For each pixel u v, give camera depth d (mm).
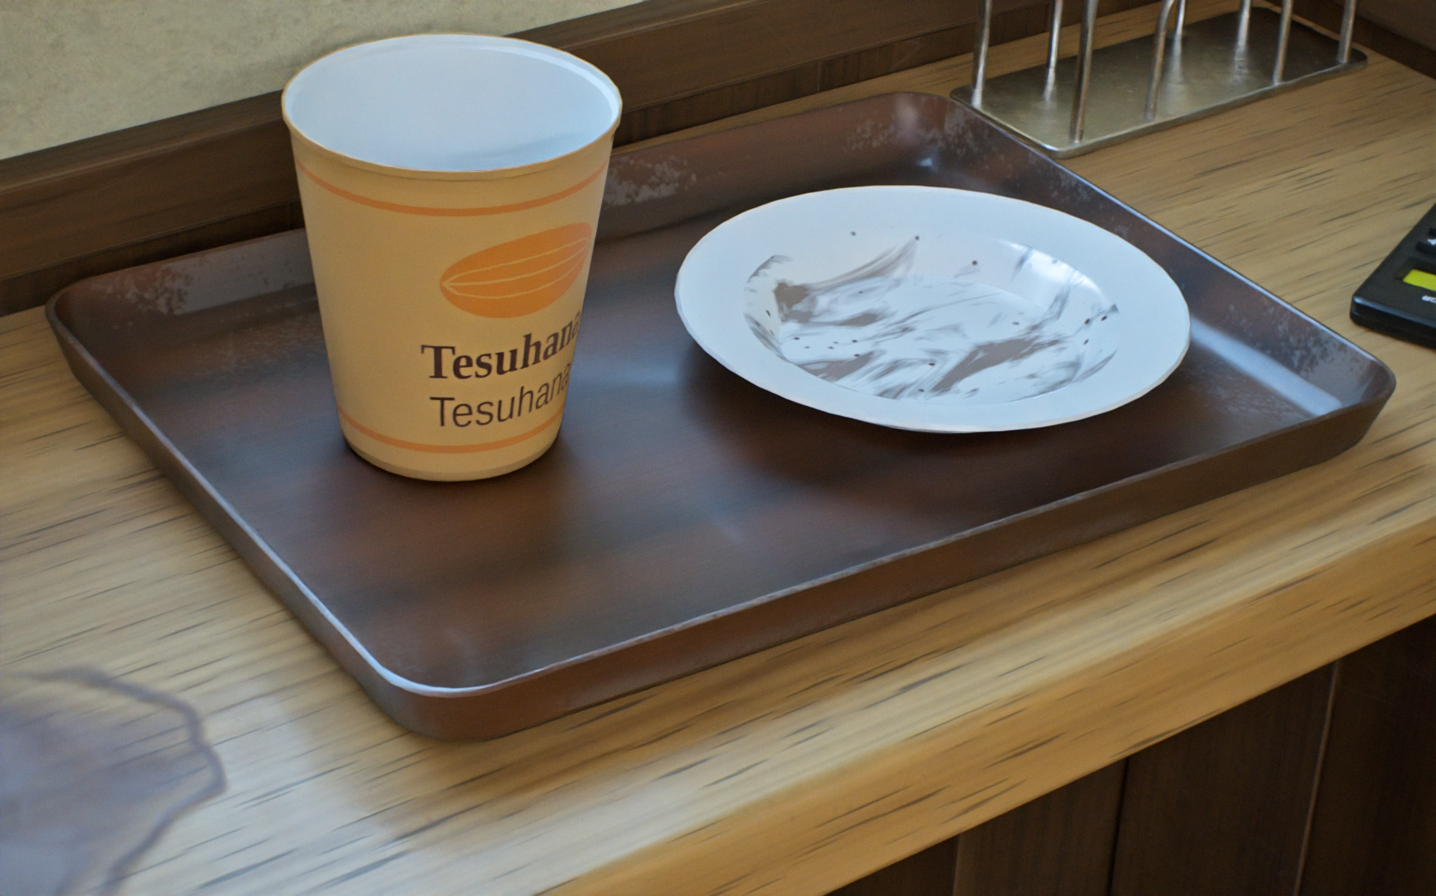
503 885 642
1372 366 818
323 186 735
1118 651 731
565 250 748
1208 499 787
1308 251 923
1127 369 809
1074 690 723
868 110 950
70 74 847
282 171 885
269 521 757
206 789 665
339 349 765
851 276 871
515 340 753
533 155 794
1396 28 1048
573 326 772
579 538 757
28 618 719
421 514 763
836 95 1005
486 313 744
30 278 852
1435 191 965
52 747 675
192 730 683
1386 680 1144
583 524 763
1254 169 972
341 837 654
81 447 788
